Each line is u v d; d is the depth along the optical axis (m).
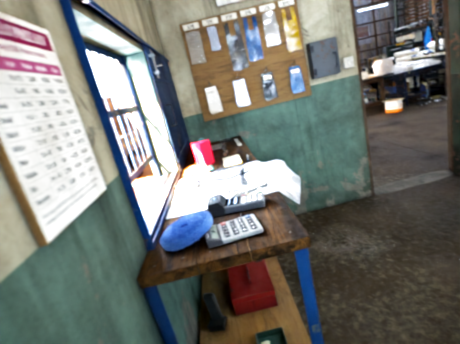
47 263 0.435
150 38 1.959
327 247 2.296
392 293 1.701
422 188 2.822
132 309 0.684
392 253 2.036
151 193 1.454
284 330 1.134
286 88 2.592
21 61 0.465
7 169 0.390
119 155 0.793
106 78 1.273
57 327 0.421
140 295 0.751
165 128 1.696
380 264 1.961
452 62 2.607
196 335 1.213
